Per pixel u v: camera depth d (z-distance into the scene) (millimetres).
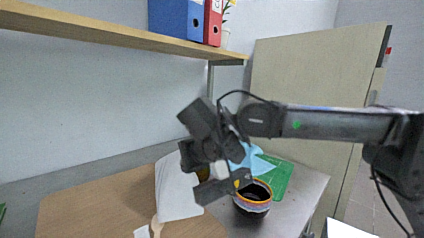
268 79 1150
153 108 835
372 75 790
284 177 623
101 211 427
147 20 730
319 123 248
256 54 1191
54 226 380
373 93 776
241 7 1143
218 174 303
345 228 518
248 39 1273
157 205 420
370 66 781
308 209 475
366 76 795
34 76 526
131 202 462
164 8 595
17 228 376
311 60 951
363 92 810
